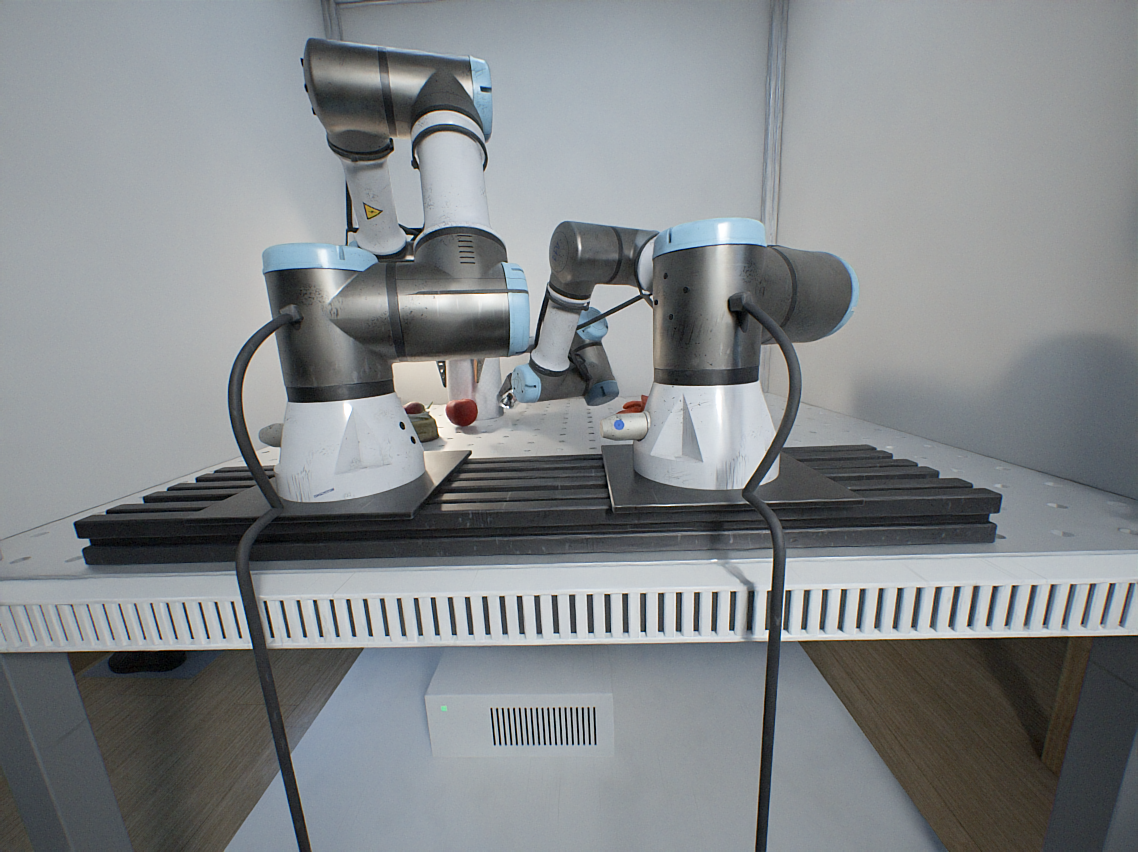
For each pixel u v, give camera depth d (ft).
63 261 1.556
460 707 2.430
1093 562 0.975
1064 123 1.412
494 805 2.235
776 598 0.858
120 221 1.756
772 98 3.272
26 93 1.467
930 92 1.934
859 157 2.431
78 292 1.599
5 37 1.417
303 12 3.028
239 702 3.918
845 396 2.646
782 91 3.260
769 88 3.311
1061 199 1.429
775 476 1.156
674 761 2.421
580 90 3.393
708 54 3.311
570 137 3.466
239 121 2.407
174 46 2.026
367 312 1.136
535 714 2.421
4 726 1.280
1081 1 1.351
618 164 3.494
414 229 1.980
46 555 1.240
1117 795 1.196
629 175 3.509
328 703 2.930
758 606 0.961
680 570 1.023
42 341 1.486
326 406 1.149
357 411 1.176
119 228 1.751
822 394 2.898
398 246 1.845
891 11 2.147
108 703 3.976
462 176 1.318
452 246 1.220
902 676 3.858
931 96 1.929
